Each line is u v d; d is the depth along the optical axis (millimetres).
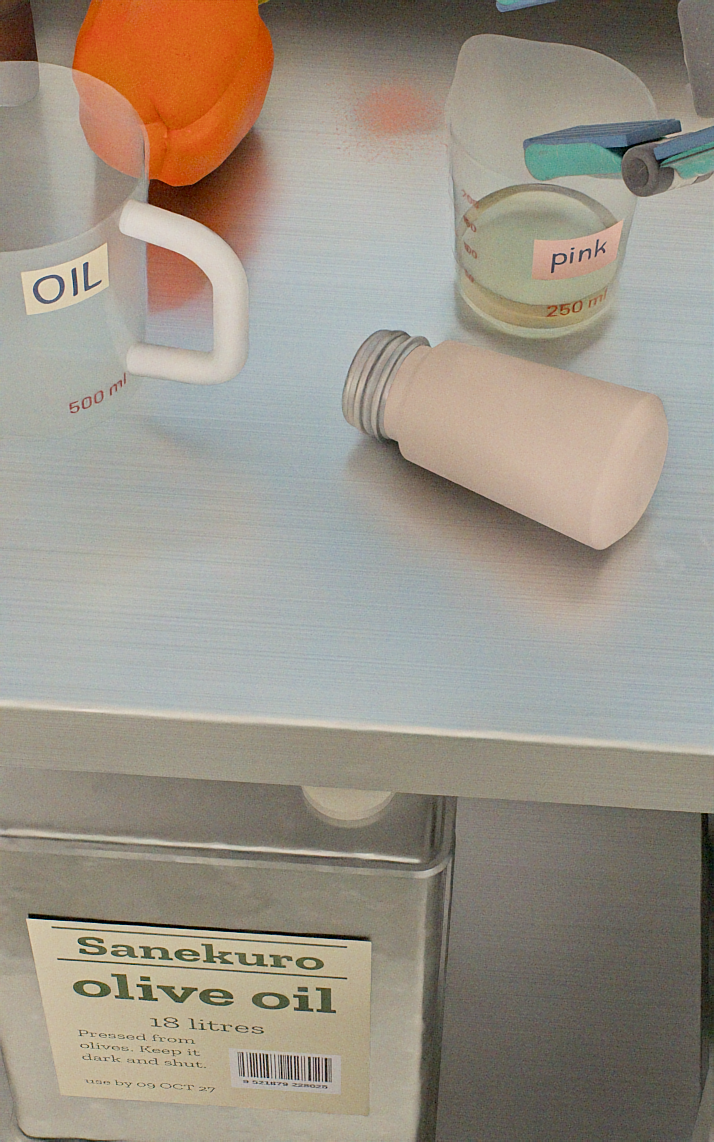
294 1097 1430
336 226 1001
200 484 920
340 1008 1344
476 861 1632
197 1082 1422
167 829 1240
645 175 746
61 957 1317
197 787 1255
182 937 1294
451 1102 1530
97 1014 1365
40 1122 1477
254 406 943
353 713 862
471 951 1592
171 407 942
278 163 1022
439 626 885
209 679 868
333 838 1240
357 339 965
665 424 894
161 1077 1420
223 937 1291
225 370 902
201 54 962
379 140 1032
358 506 916
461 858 1633
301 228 1000
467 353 901
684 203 1016
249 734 864
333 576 897
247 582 894
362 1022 1355
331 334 966
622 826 1652
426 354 906
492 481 890
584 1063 1548
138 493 916
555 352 965
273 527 909
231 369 901
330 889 1252
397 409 904
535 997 1574
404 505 917
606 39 1074
